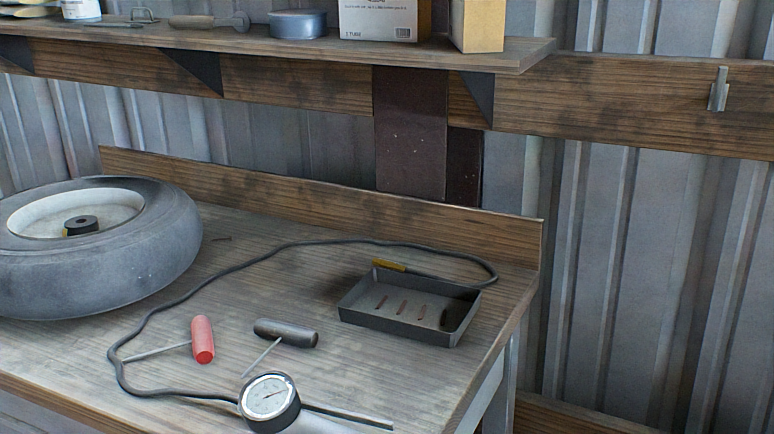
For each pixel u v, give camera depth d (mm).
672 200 1246
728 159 1196
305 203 1367
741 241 1220
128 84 1523
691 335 1355
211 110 1703
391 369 925
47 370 946
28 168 2168
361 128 1509
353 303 1081
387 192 1299
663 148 1027
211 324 1043
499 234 1181
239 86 1373
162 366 946
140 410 861
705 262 1288
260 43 1064
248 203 1444
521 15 1247
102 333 1028
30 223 1201
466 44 928
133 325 1047
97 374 934
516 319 1078
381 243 1276
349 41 1059
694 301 1332
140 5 1685
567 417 1300
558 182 1347
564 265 1400
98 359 966
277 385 799
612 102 1036
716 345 1313
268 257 1241
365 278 1115
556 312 1451
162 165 1526
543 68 1066
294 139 1637
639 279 1334
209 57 1343
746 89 945
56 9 1443
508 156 1366
